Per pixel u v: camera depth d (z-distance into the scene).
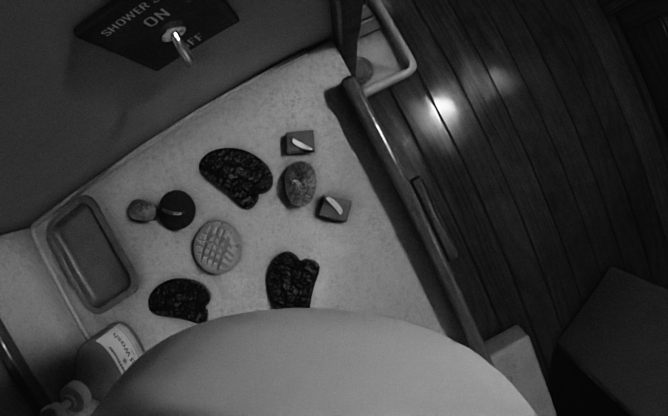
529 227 1.298
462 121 1.264
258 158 0.437
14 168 0.279
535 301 1.329
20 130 0.231
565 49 1.215
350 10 0.327
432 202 0.532
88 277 0.465
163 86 0.319
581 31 1.203
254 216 0.450
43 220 0.459
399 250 0.449
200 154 0.444
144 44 0.221
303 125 0.436
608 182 1.266
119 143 0.393
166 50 0.246
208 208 0.451
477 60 1.236
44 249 0.468
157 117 0.387
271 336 0.051
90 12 0.168
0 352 0.350
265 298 0.462
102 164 0.424
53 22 0.158
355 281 0.455
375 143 0.406
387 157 0.406
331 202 0.428
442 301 0.454
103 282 0.465
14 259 0.417
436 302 0.455
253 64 0.390
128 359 0.433
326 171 0.441
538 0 1.198
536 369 1.244
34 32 0.156
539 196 1.283
